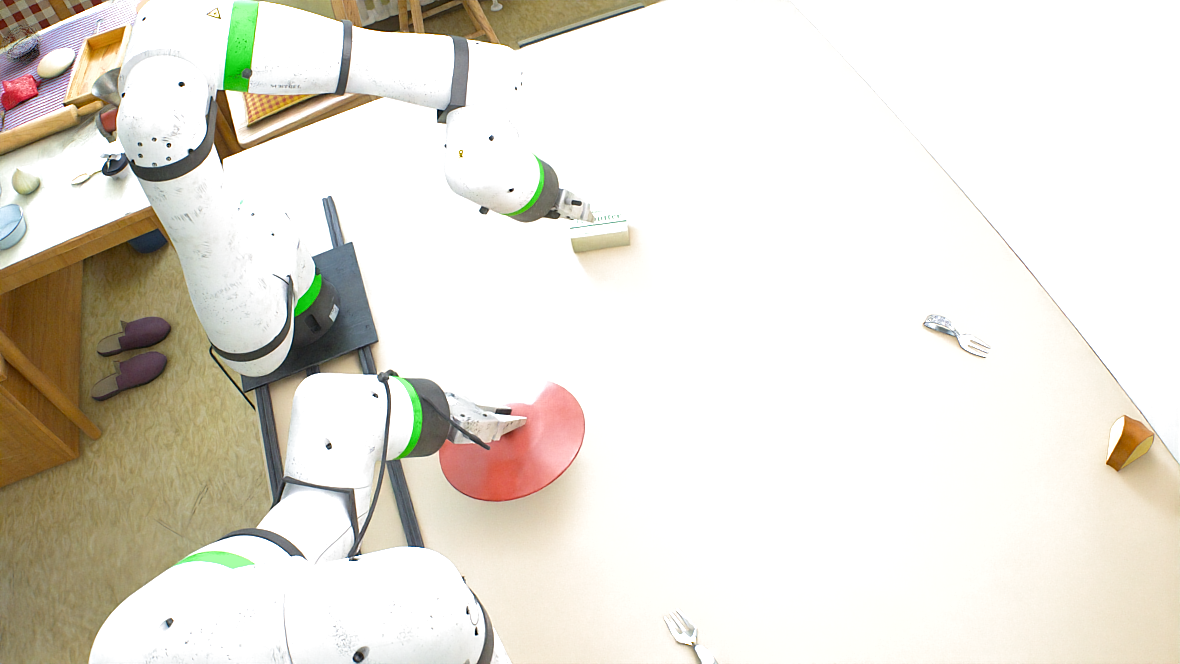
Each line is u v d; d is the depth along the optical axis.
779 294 1.535
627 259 1.626
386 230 1.755
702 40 1.958
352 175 1.864
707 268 1.589
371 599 0.603
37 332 2.561
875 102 1.774
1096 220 1.262
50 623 2.256
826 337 1.472
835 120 1.759
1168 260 1.134
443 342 1.577
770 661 1.187
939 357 1.419
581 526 1.343
